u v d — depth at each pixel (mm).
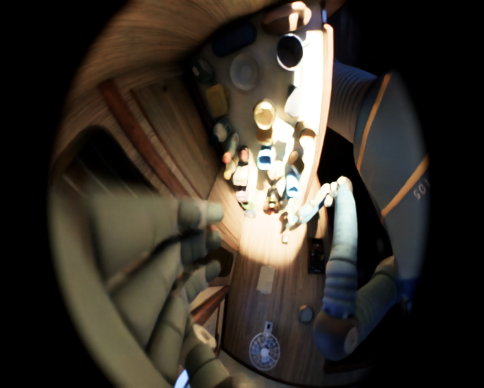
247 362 273
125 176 208
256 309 464
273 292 489
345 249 133
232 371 213
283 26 77
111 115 62
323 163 1062
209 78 222
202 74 192
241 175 482
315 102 210
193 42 121
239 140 441
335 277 125
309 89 191
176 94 213
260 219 803
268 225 749
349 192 193
